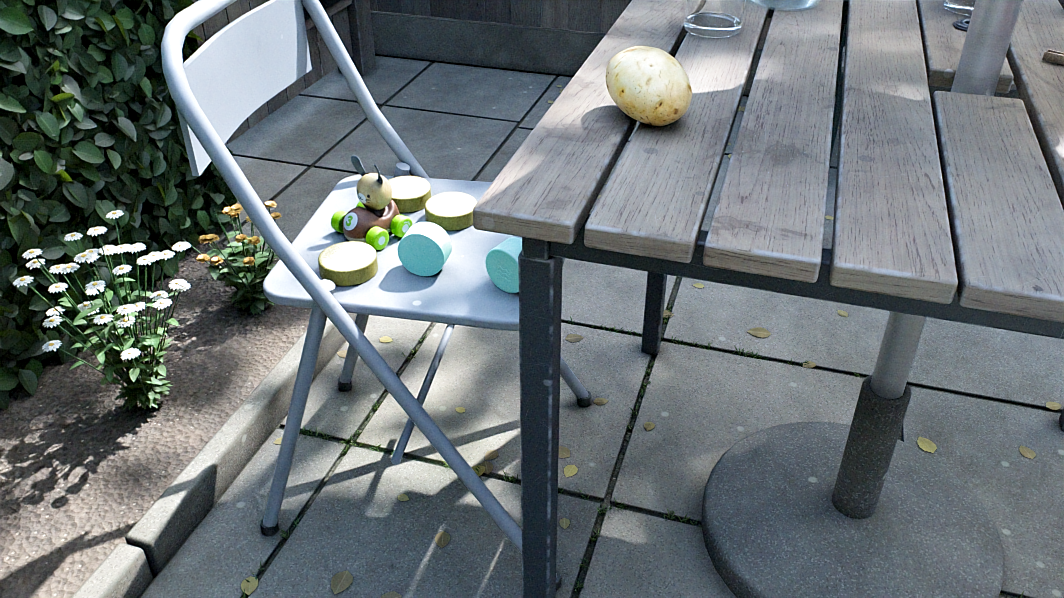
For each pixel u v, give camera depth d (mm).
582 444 1553
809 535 1304
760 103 922
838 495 1319
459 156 2514
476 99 2866
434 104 2831
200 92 1037
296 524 1405
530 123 2706
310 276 1074
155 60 1859
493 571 1329
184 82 968
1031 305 636
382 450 1550
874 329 1832
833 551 1280
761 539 1310
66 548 1341
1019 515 1419
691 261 745
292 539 1379
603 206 738
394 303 1112
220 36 1091
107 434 1547
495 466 1509
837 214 729
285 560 1346
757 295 1936
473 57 3104
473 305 1109
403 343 1794
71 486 1446
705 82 971
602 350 1774
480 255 1207
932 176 783
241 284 1789
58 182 1661
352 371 1646
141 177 1863
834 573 1254
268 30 1206
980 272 654
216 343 1762
